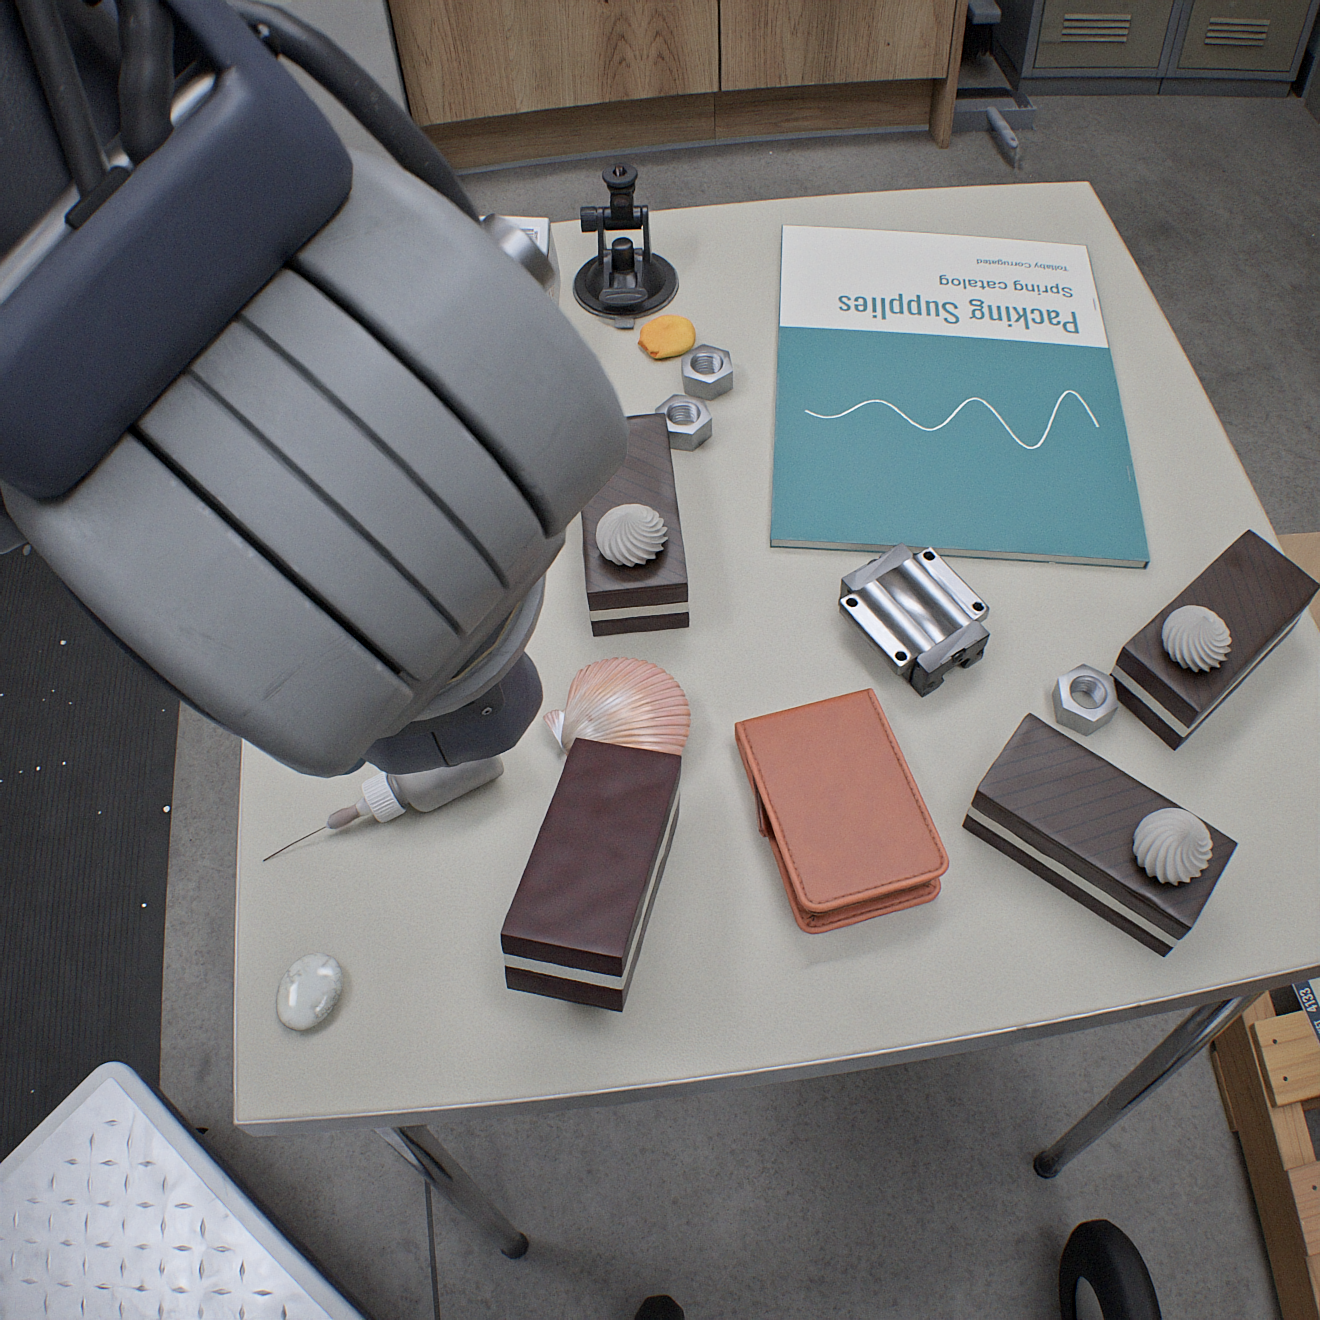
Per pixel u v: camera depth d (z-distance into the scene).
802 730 0.614
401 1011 0.567
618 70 1.895
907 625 0.638
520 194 2.059
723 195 2.031
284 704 0.160
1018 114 2.088
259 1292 0.998
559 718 0.631
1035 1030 0.555
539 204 2.041
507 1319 1.144
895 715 0.638
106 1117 1.086
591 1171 1.223
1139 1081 0.884
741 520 0.710
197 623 0.150
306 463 0.152
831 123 2.097
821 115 2.081
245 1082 0.550
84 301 0.133
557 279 0.805
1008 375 0.752
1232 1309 1.097
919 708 0.640
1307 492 1.646
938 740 0.629
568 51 1.853
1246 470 1.670
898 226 0.845
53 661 1.588
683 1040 0.555
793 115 2.076
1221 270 1.902
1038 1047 1.265
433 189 0.175
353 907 0.596
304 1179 1.225
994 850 0.596
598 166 2.092
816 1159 1.218
